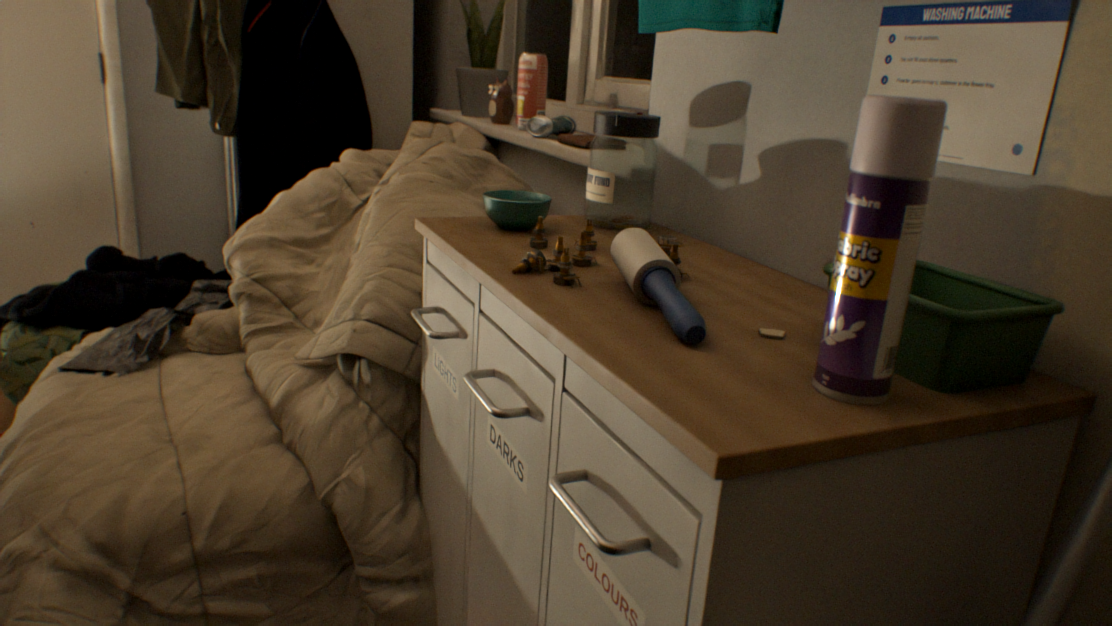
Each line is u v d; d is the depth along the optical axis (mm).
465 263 942
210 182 2990
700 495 532
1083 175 655
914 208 540
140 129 2844
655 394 574
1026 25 690
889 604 618
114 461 1277
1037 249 695
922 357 622
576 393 706
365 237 1380
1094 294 653
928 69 785
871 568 595
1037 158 690
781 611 567
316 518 1280
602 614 680
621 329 715
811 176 948
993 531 647
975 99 740
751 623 558
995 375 629
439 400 1138
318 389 1324
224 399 1521
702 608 535
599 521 674
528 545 837
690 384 597
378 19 2199
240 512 1241
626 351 659
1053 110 675
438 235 1049
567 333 694
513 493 871
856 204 554
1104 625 661
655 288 753
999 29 714
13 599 1113
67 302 2129
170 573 1204
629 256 807
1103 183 641
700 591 536
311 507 1282
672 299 715
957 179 765
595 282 868
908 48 805
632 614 628
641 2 1047
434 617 1227
